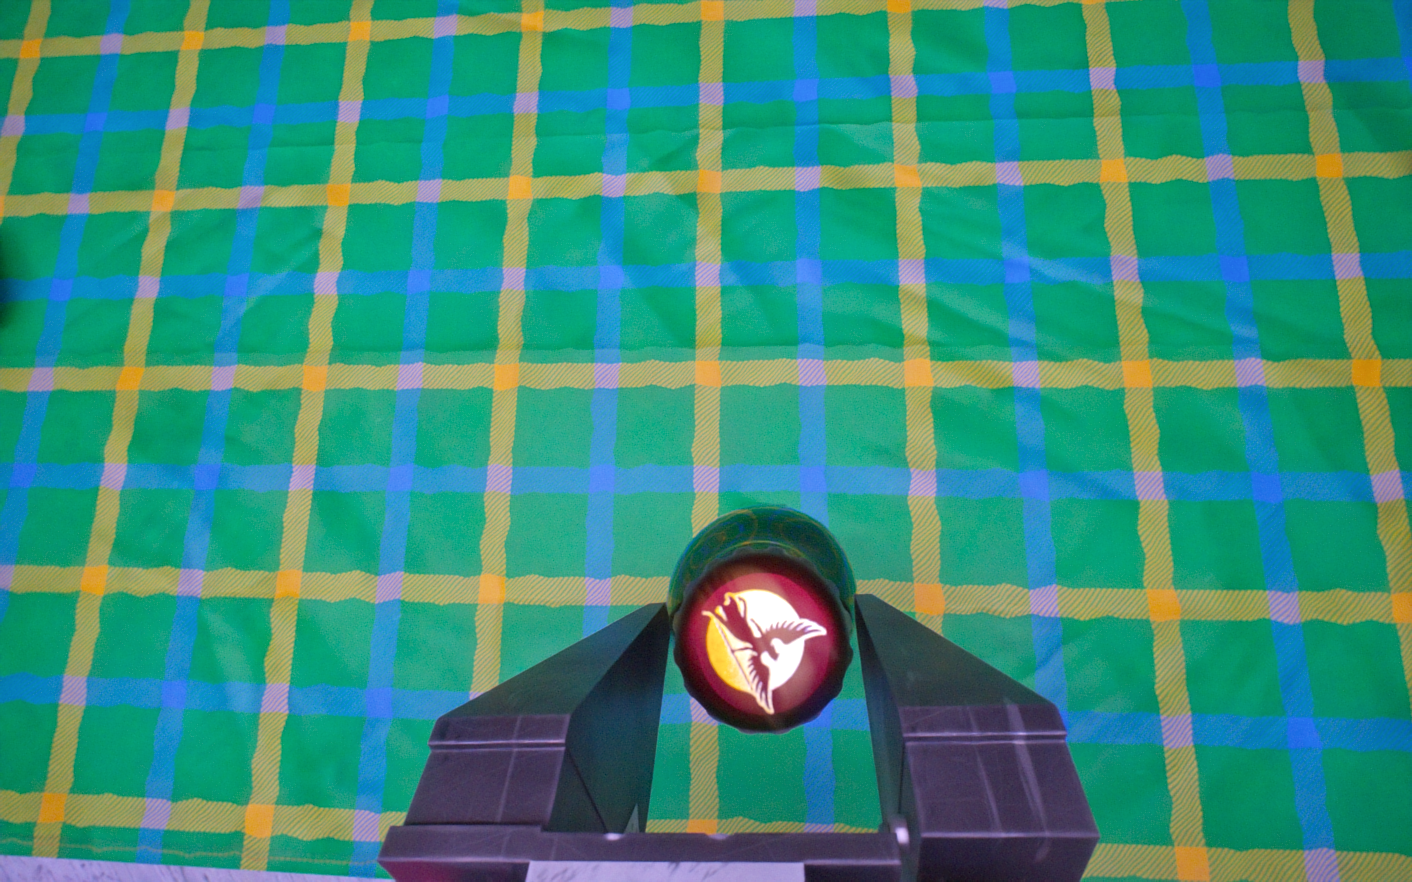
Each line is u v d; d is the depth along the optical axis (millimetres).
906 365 354
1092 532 331
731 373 359
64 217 407
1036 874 107
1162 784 309
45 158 415
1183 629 320
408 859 105
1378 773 303
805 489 345
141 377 383
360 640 346
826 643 112
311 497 363
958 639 326
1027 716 111
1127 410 341
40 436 381
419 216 390
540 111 398
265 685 345
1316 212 354
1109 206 362
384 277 384
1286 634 317
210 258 395
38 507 373
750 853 99
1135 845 305
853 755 320
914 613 330
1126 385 344
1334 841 300
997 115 377
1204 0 382
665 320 368
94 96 422
